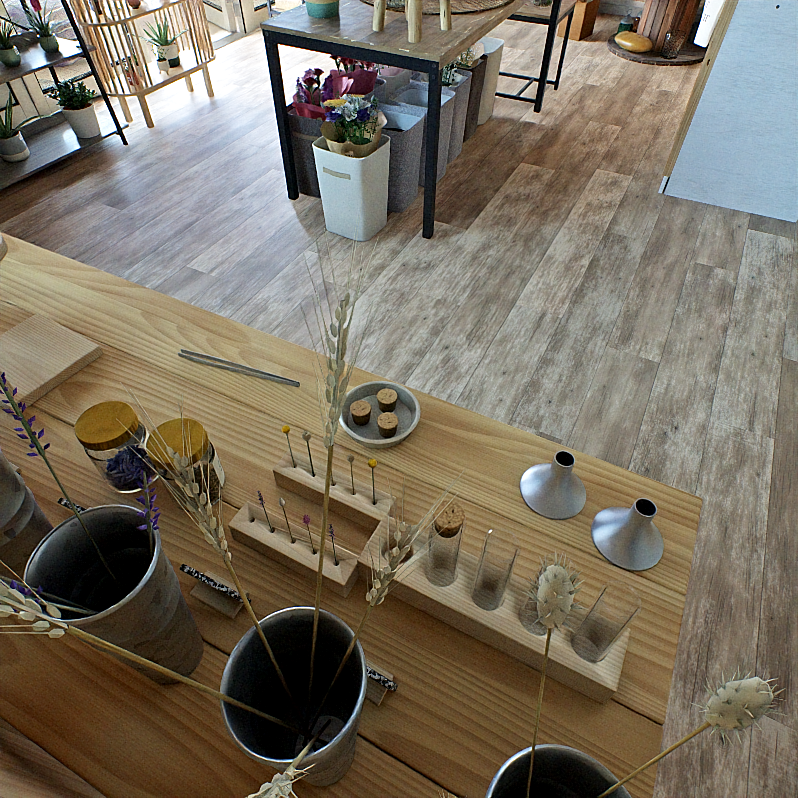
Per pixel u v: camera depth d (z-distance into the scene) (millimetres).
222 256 2525
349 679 390
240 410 706
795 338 2173
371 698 480
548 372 2045
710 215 2773
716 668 1374
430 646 517
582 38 4553
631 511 553
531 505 612
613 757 461
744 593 1499
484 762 458
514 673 502
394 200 2737
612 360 2089
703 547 1586
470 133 3322
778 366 2071
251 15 4592
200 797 442
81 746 465
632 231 2677
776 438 1847
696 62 4173
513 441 676
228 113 3568
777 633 1432
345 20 2336
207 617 534
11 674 501
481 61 3175
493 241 2618
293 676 406
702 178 2783
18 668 504
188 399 718
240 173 3045
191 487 268
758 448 1820
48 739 468
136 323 817
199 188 2932
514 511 612
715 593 1498
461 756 460
